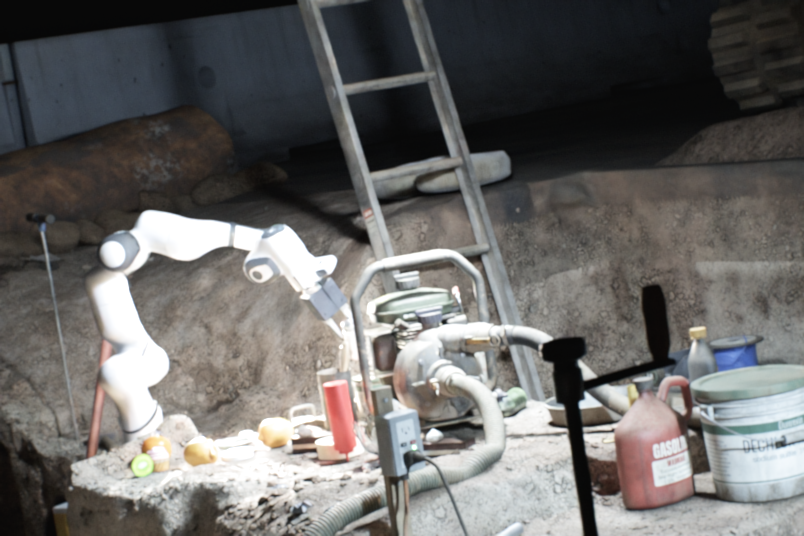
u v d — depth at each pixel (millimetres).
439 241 7439
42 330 8221
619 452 4738
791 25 7375
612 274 7851
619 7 14023
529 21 13439
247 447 5686
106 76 11246
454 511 4639
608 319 7882
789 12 7356
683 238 7543
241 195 9610
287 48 12094
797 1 7378
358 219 7882
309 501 4716
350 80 12379
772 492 4643
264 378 7541
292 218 8427
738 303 7392
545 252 7739
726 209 7368
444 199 7566
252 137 11705
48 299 8430
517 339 5244
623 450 4727
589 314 7869
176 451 5736
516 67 13256
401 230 7349
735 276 7386
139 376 6043
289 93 12062
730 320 7432
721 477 4696
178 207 9628
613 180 7765
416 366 5321
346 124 7270
